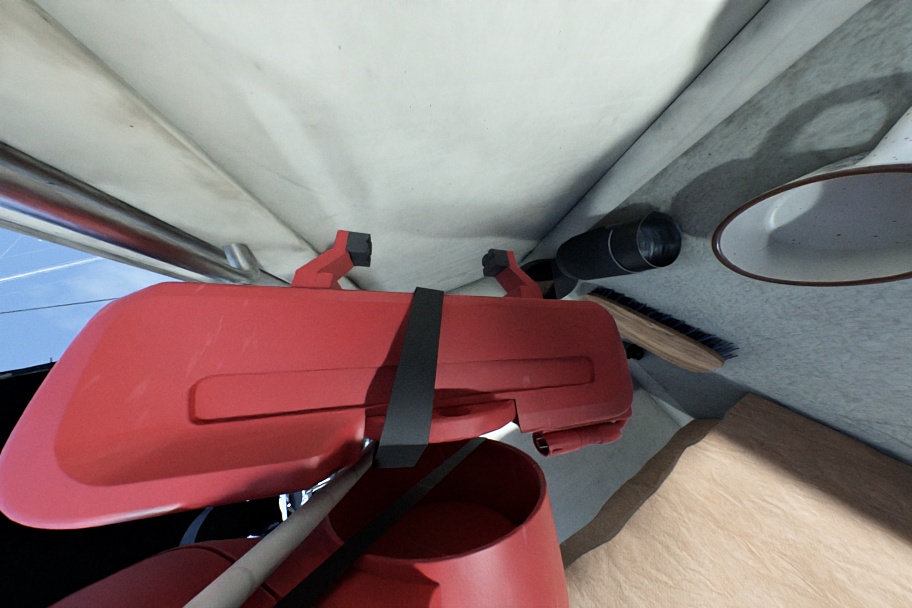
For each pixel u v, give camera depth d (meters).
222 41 0.063
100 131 0.060
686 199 0.214
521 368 0.090
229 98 0.074
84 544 0.679
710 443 0.233
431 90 0.099
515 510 0.087
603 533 0.246
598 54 0.118
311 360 0.067
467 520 0.084
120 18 0.054
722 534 0.180
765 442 0.225
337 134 0.099
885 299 0.159
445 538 0.076
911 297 0.150
